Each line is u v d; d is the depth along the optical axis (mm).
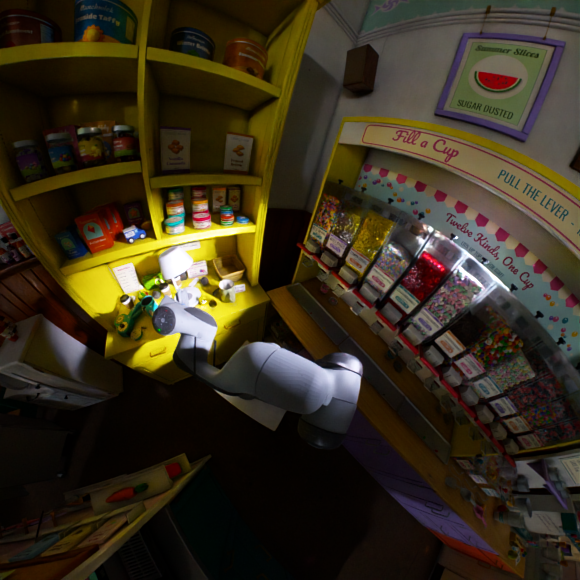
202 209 598
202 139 457
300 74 384
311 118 664
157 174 380
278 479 608
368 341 915
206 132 441
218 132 474
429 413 529
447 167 244
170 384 944
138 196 435
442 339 397
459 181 344
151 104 159
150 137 229
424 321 456
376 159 615
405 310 520
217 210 742
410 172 509
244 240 912
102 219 259
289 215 1223
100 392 438
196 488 284
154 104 179
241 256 1043
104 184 277
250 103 376
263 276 1583
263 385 191
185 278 880
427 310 440
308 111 613
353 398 218
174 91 200
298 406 172
